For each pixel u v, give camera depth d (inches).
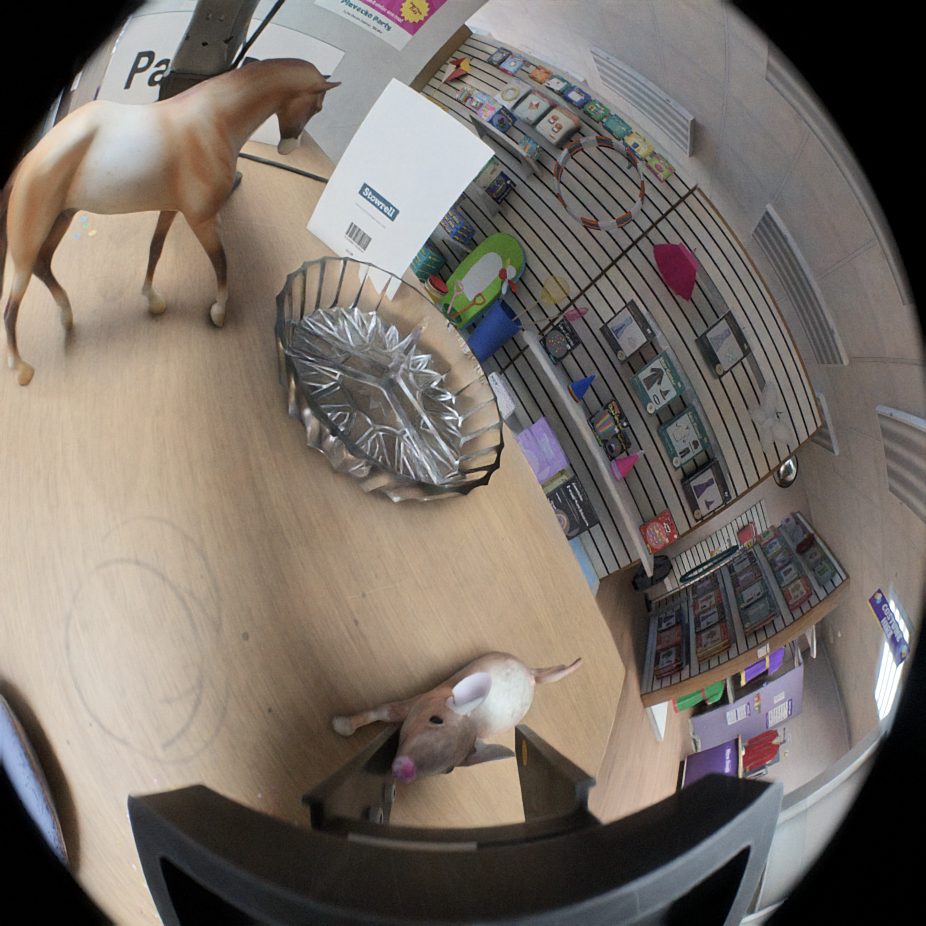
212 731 3.35
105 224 4.14
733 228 65.07
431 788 5.16
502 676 5.54
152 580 3.70
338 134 23.84
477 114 65.81
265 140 12.55
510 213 76.80
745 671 68.07
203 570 4.46
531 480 13.53
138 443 4.25
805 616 42.87
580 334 74.82
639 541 63.24
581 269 69.84
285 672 4.70
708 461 58.48
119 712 2.30
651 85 42.01
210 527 4.85
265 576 5.24
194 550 4.47
